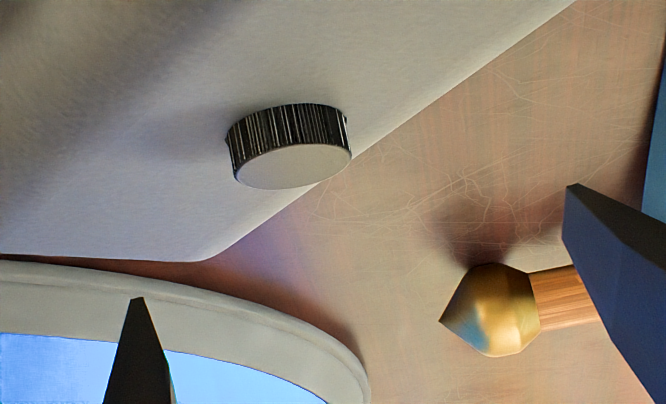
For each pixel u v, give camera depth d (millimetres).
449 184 342
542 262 407
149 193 231
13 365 331
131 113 205
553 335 478
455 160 330
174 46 191
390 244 373
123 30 190
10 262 329
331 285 394
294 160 213
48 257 342
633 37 288
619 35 286
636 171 355
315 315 416
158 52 192
